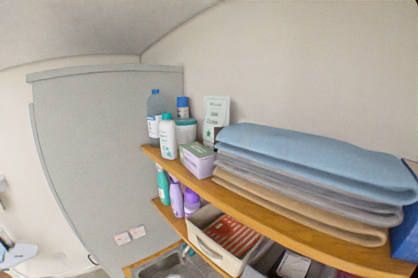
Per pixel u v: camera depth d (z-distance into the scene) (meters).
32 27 0.248
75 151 0.462
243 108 0.517
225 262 0.349
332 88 0.283
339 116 0.282
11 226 0.414
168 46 0.810
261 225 0.226
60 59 0.718
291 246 0.180
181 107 0.686
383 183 0.098
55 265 0.699
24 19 0.171
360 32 0.174
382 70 0.160
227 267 0.347
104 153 0.552
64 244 0.840
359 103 0.232
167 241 0.883
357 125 0.246
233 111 0.553
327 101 0.301
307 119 0.355
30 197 0.640
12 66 0.409
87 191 0.510
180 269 0.832
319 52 0.283
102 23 0.501
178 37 0.720
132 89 0.587
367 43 0.170
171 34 0.766
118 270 0.630
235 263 0.314
